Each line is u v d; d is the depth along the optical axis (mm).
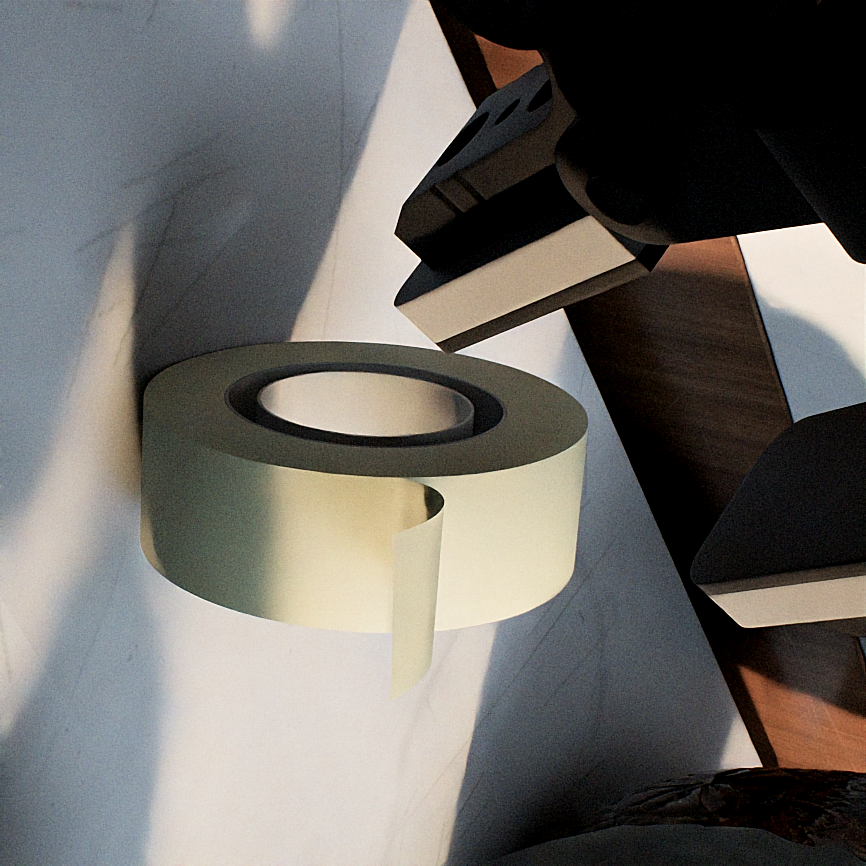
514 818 379
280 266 270
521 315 167
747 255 324
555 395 249
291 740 301
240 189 258
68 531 244
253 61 254
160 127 241
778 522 184
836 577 171
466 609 224
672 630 427
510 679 363
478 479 219
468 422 237
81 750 257
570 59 143
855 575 168
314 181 272
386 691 323
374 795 328
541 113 154
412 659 208
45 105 223
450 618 224
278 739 298
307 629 298
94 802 262
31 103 221
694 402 376
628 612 403
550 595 234
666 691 432
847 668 451
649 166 138
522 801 380
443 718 343
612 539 388
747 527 188
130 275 243
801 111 118
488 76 315
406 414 255
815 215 132
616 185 140
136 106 237
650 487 418
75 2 224
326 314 282
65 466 241
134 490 254
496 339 328
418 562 204
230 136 254
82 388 240
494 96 175
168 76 240
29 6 218
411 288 181
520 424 237
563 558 235
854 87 116
